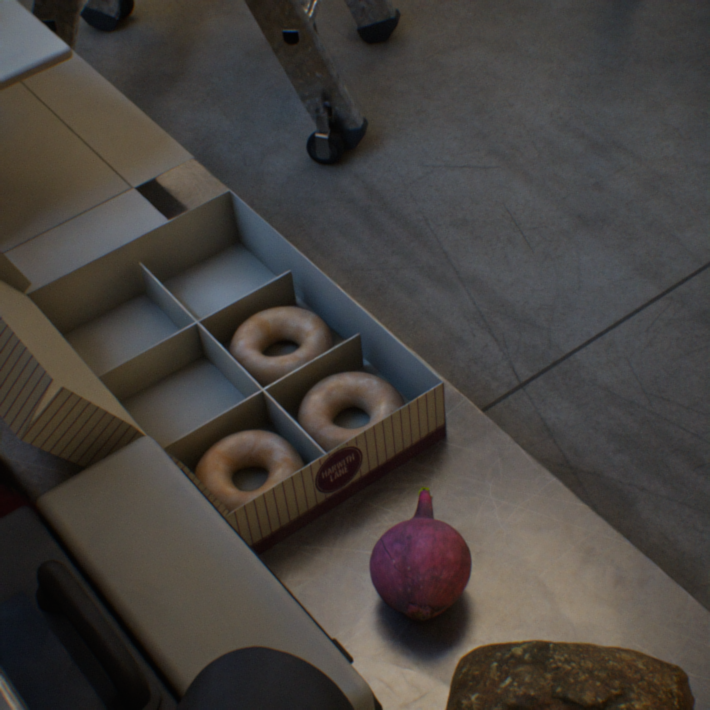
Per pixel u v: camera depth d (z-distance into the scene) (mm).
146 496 842
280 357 1166
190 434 1103
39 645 774
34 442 847
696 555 2107
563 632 1001
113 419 878
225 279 1281
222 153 2874
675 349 2401
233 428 1131
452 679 937
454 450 1125
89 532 826
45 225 1286
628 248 2584
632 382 2356
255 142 2891
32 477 1139
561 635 1000
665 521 2155
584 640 995
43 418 840
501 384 2376
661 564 2101
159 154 1346
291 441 1129
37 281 1234
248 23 3200
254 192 2780
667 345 2409
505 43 3067
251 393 1155
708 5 3107
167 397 1185
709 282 2507
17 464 1150
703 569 2089
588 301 2497
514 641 999
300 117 2938
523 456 1115
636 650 987
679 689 899
